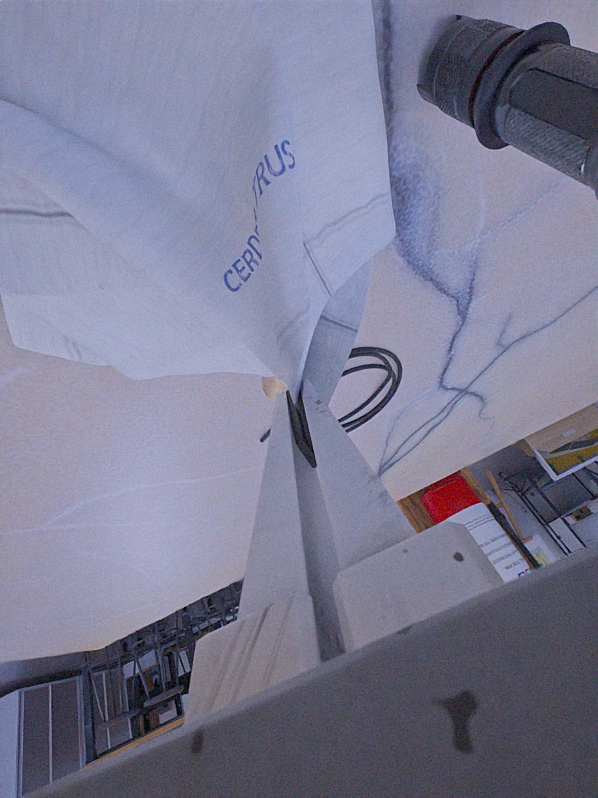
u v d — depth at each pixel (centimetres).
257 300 13.2
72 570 37.1
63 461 23.7
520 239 24.1
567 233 25.6
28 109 10.2
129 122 11.1
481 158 18.2
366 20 11.4
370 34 11.7
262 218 10.3
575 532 456.8
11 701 370.0
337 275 16.0
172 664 479.4
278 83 9.6
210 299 12.7
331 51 11.8
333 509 5.7
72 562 35.6
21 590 36.1
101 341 15.7
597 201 24.2
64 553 33.5
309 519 6.4
